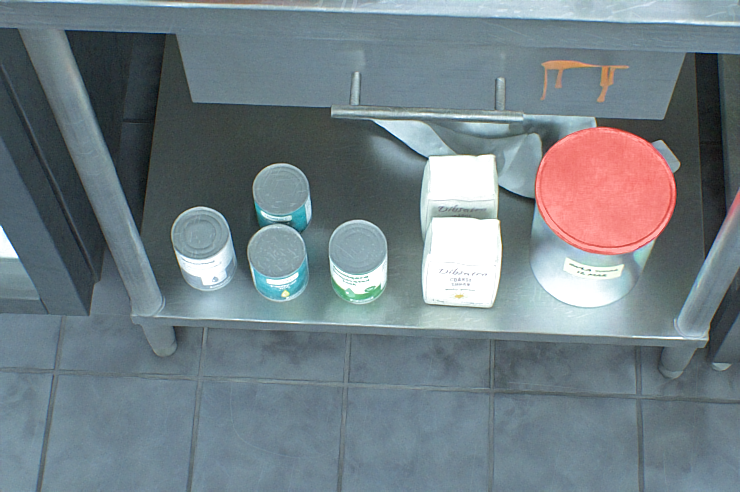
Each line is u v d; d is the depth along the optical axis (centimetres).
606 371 203.3
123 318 207.5
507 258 193.1
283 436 200.0
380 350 205.0
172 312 190.5
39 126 163.2
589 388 202.3
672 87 131.2
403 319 189.7
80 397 202.7
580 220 173.7
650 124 201.3
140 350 205.5
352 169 198.9
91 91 187.9
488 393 202.1
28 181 160.3
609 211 174.2
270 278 184.4
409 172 198.6
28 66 157.7
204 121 202.4
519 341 205.3
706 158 217.0
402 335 205.9
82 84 141.8
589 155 177.4
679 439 199.1
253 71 132.3
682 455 198.1
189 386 203.1
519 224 195.2
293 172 190.3
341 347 205.2
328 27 124.1
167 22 124.6
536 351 204.6
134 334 206.5
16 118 154.6
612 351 204.5
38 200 164.8
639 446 198.9
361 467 198.0
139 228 213.4
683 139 200.2
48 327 207.1
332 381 203.2
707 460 197.8
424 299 190.3
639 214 174.0
